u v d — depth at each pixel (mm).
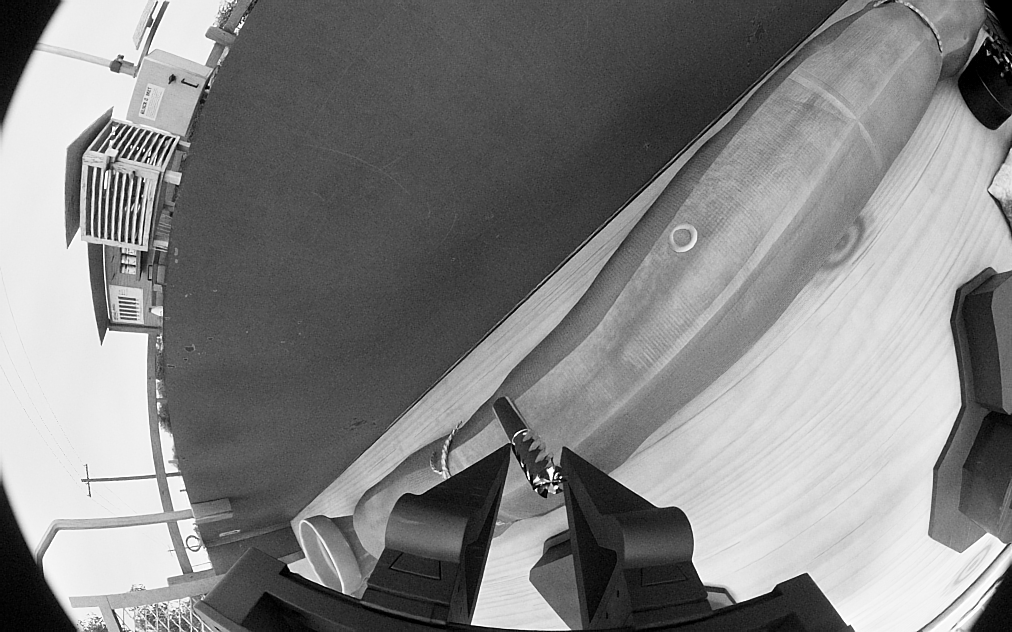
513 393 224
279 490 406
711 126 258
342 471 512
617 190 266
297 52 69
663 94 188
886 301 163
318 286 161
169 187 1399
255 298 136
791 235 138
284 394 217
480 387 362
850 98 109
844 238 188
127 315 1162
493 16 97
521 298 336
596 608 72
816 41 125
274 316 154
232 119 71
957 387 105
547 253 289
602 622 59
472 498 85
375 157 124
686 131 243
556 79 140
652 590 51
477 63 113
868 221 174
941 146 112
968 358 96
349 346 225
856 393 173
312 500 597
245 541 541
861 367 173
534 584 247
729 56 179
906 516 113
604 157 217
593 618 66
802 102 128
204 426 173
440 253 205
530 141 169
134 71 419
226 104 65
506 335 350
